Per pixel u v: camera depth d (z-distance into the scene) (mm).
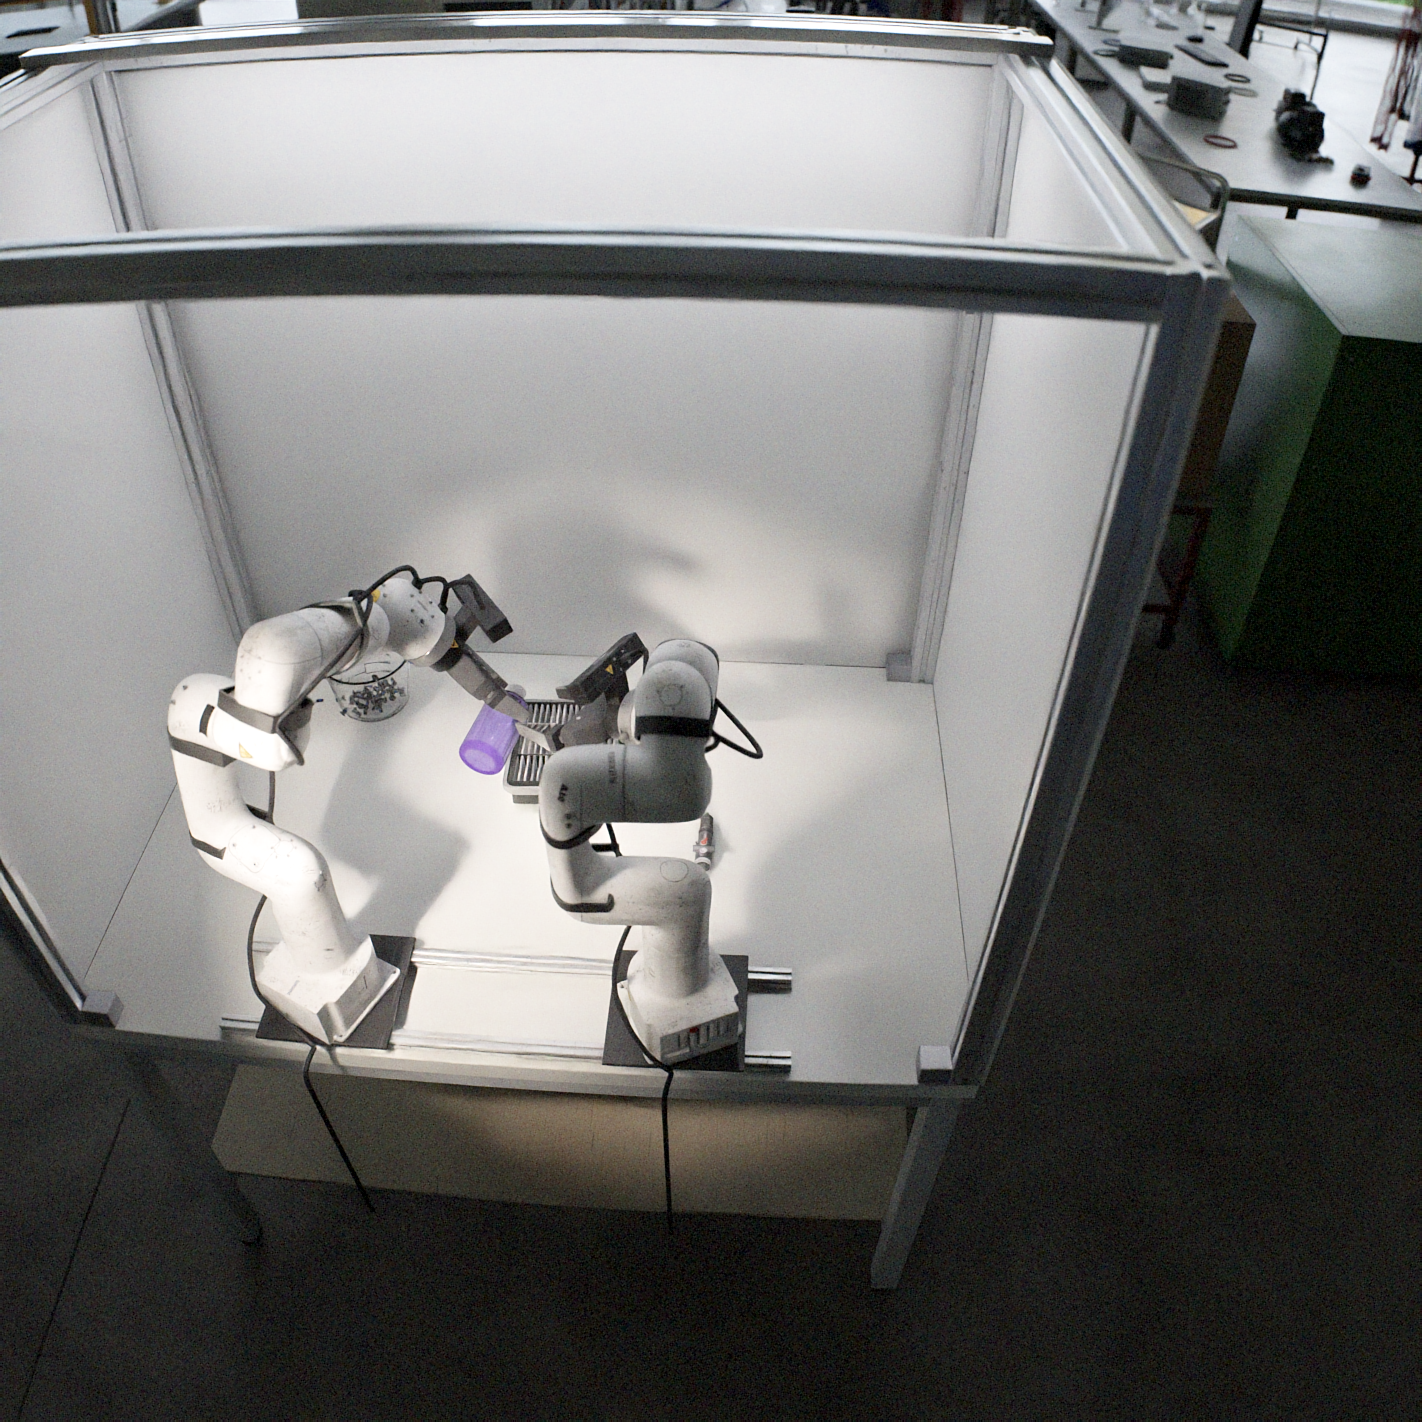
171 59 1371
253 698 1203
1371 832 2827
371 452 1816
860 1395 1864
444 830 1775
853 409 1736
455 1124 1988
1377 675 3282
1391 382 2592
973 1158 2199
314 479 1853
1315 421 2676
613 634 2046
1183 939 2587
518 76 1426
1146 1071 2337
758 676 2048
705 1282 2014
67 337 1440
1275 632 3113
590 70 1419
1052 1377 1881
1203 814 2872
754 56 1401
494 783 1850
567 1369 1890
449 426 1781
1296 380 2768
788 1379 1885
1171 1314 1957
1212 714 3146
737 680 2039
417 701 1987
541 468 1827
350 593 1376
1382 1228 2058
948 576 1885
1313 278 2768
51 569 1447
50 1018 2362
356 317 1661
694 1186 1916
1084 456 1116
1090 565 954
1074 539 1147
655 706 1185
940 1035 1525
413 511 1889
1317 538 2900
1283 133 4779
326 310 1654
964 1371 1893
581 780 1169
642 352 1688
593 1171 1932
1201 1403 1834
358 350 1697
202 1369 1847
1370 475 2766
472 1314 1956
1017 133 1412
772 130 1464
